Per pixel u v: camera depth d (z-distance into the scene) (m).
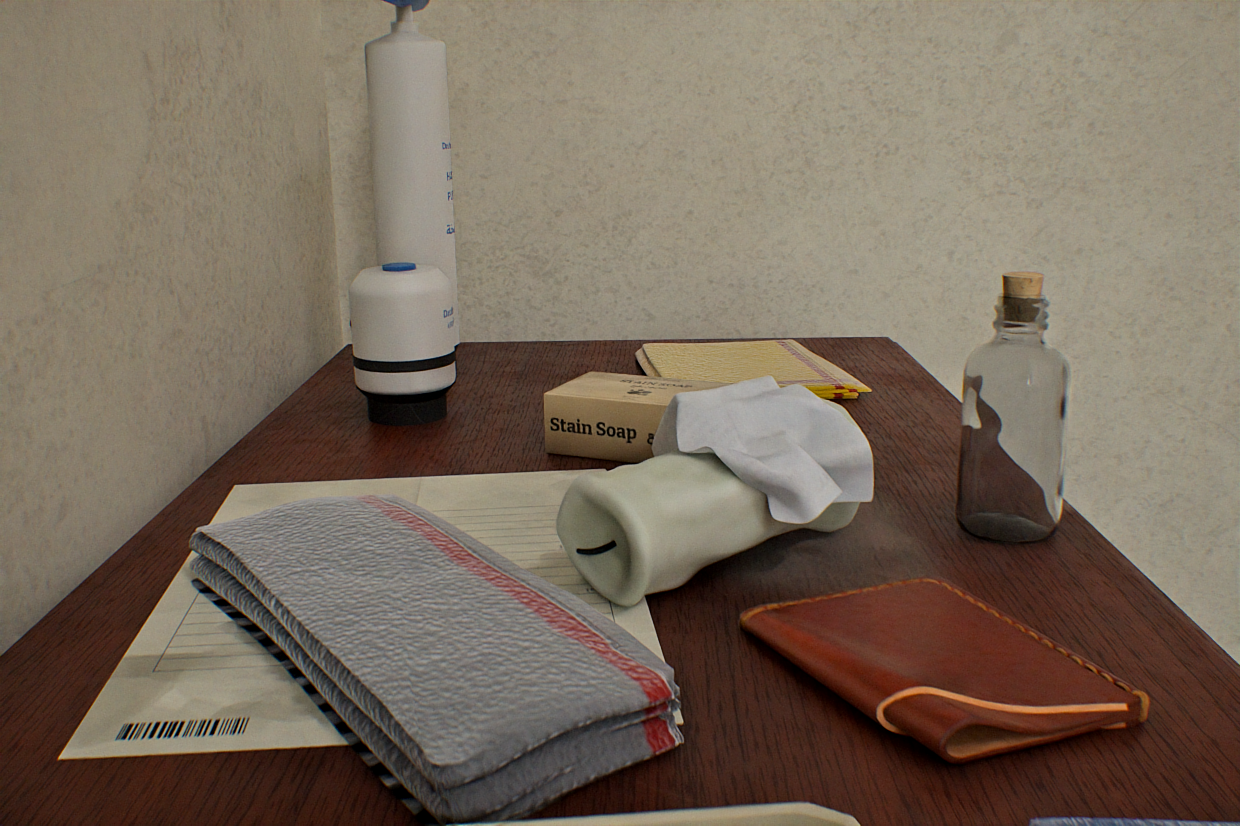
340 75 0.879
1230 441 0.947
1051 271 0.913
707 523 0.405
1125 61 0.872
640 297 0.920
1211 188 0.896
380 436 0.621
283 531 0.422
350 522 0.427
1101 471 0.954
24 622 0.433
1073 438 0.947
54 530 0.458
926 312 0.922
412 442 0.609
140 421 0.542
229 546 0.409
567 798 0.297
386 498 0.459
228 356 0.664
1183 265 0.911
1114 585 0.419
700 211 0.903
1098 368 0.932
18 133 0.432
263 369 0.728
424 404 0.641
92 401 0.493
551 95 0.882
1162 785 0.296
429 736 0.286
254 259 0.712
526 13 0.867
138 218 0.542
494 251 0.912
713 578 0.432
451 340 0.645
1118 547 0.970
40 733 0.329
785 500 0.418
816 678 0.349
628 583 0.396
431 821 0.287
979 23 0.867
